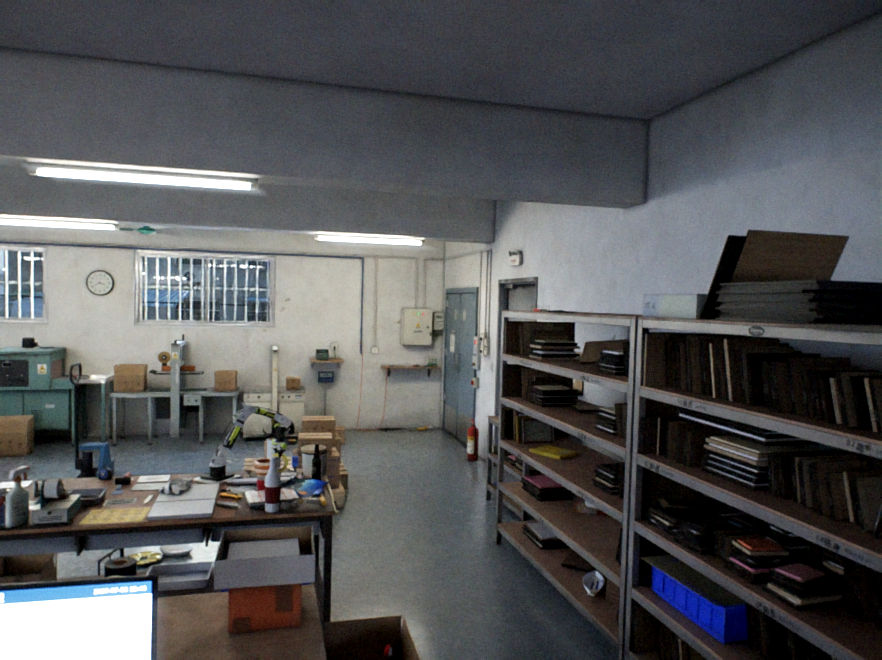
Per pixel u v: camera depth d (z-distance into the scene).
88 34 3.210
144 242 8.396
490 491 5.945
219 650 1.779
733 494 2.456
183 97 3.653
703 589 2.779
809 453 2.472
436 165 4.052
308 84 3.826
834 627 2.103
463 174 4.100
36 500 3.272
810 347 3.088
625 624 3.197
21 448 7.230
